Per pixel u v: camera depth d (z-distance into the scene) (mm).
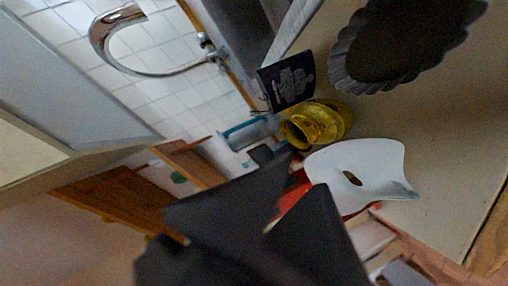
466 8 68
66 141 229
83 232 567
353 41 117
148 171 548
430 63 87
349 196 189
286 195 369
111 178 437
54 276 605
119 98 434
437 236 202
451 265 1318
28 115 207
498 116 83
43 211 498
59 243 557
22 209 477
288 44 177
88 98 335
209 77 481
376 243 1712
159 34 404
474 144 100
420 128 122
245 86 474
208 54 368
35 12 330
